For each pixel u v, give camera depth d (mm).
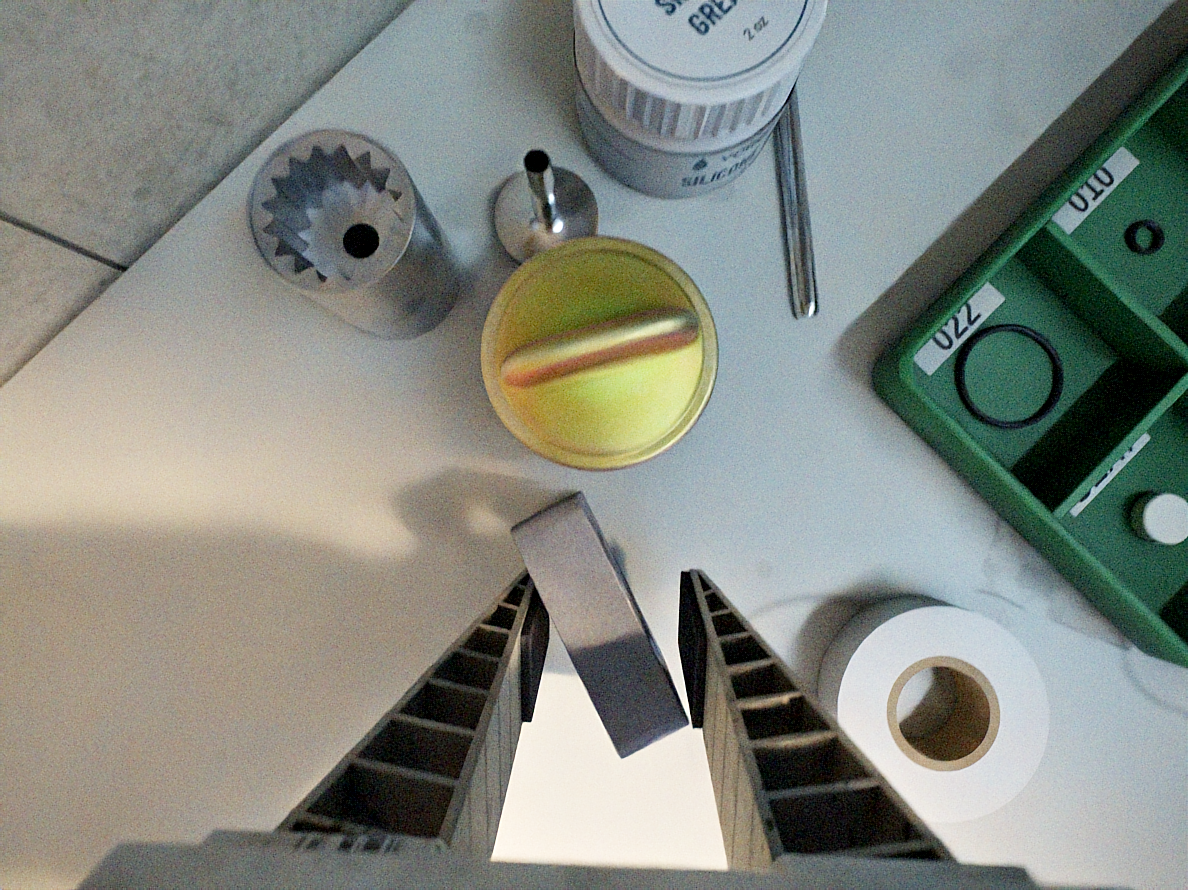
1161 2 180
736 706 94
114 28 131
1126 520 168
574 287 136
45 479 173
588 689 120
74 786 168
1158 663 170
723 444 173
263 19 154
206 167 174
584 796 168
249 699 170
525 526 123
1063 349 171
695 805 168
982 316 171
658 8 132
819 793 77
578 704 169
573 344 123
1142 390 164
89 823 168
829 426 174
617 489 173
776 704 97
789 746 87
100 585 171
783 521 172
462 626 171
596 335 123
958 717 165
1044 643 170
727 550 172
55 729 169
